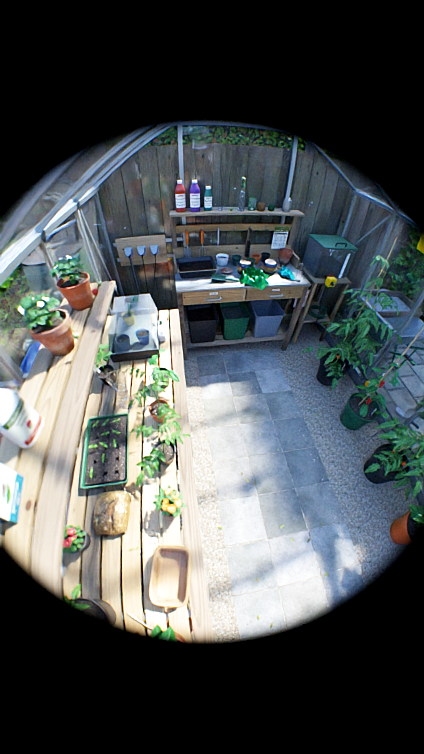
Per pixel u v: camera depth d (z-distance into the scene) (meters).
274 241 2.135
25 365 1.459
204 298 1.972
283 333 2.605
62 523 0.469
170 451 0.987
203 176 1.728
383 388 2.295
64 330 0.724
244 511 1.594
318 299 2.709
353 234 2.228
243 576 1.336
